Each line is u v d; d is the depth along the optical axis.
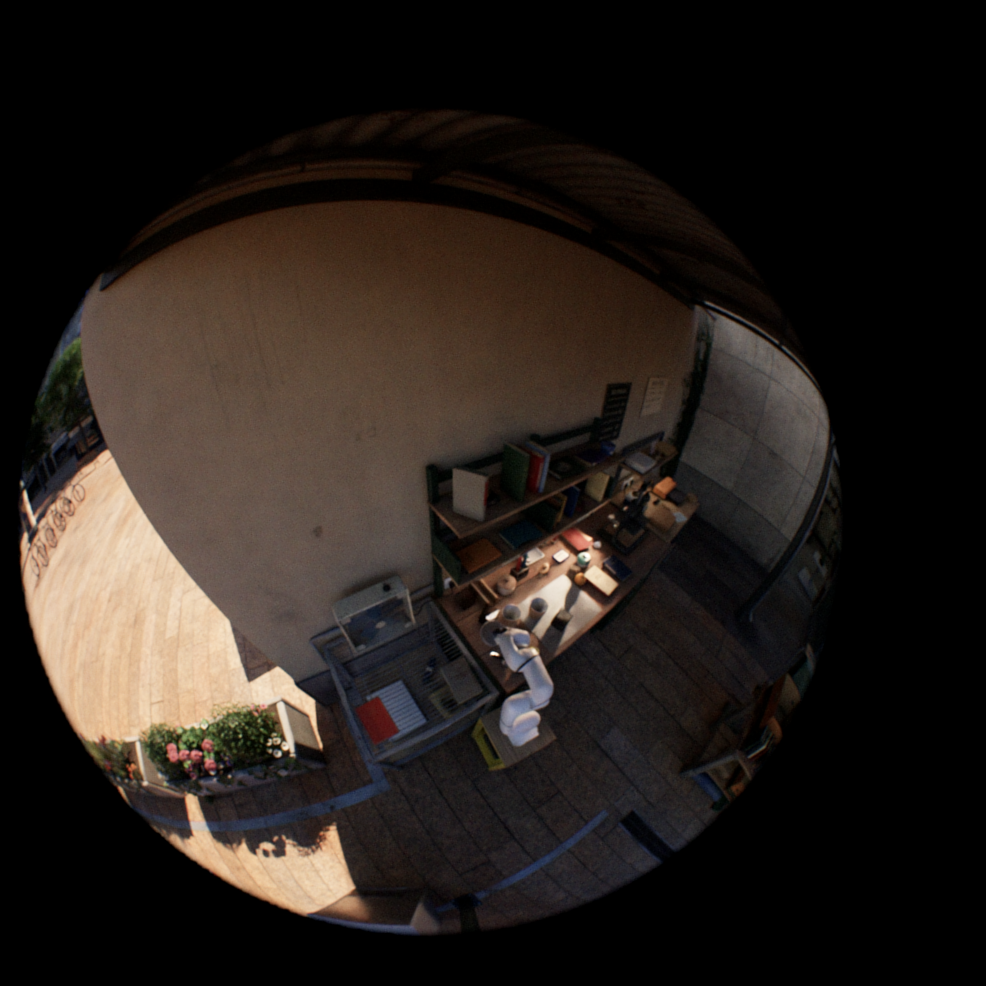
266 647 1.240
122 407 0.460
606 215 0.595
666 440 2.536
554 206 0.632
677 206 0.217
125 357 0.396
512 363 1.050
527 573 1.668
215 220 0.302
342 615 1.144
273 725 1.341
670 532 1.852
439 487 1.238
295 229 0.455
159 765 0.853
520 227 0.690
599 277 0.961
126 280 0.254
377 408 0.899
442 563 1.311
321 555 1.118
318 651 1.421
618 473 2.034
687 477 3.193
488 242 0.697
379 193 0.449
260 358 0.631
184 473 0.672
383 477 1.066
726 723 1.069
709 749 0.990
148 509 0.646
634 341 1.348
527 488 1.214
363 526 1.147
